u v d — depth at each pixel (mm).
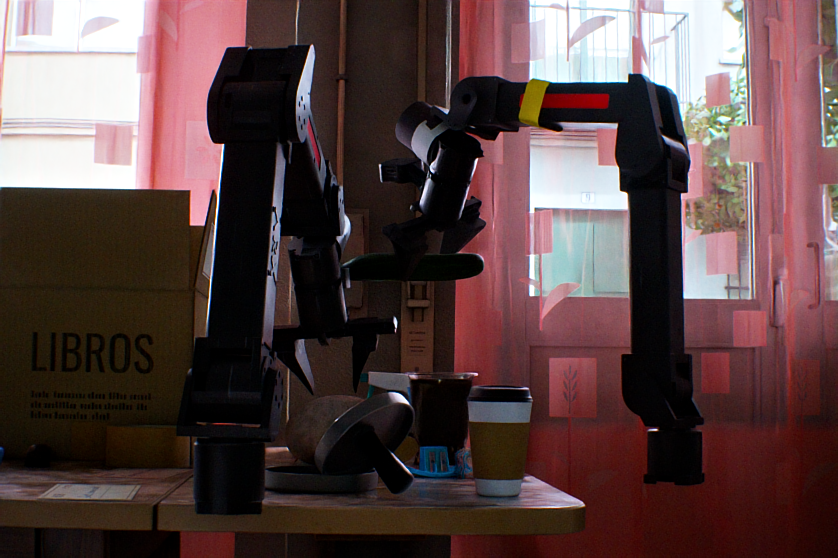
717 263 1974
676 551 2002
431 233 2126
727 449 1934
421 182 1532
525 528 1043
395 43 2148
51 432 1442
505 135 2175
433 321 2108
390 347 2103
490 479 1129
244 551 2051
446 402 1514
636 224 1297
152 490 1117
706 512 1970
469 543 1921
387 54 2145
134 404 1455
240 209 1034
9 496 1023
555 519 1047
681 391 1275
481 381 1961
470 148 1481
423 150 1481
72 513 1007
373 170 2126
